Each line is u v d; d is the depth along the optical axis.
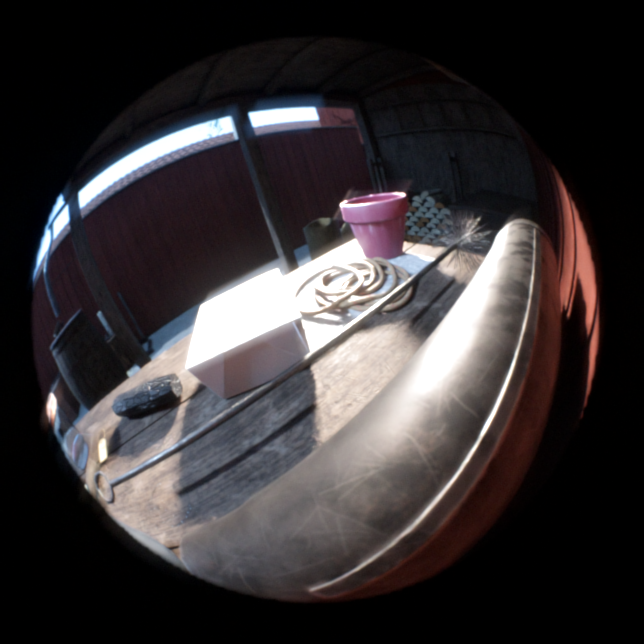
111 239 1.875
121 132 0.694
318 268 0.521
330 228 1.938
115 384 1.117
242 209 2.838
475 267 0.368
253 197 2.873
